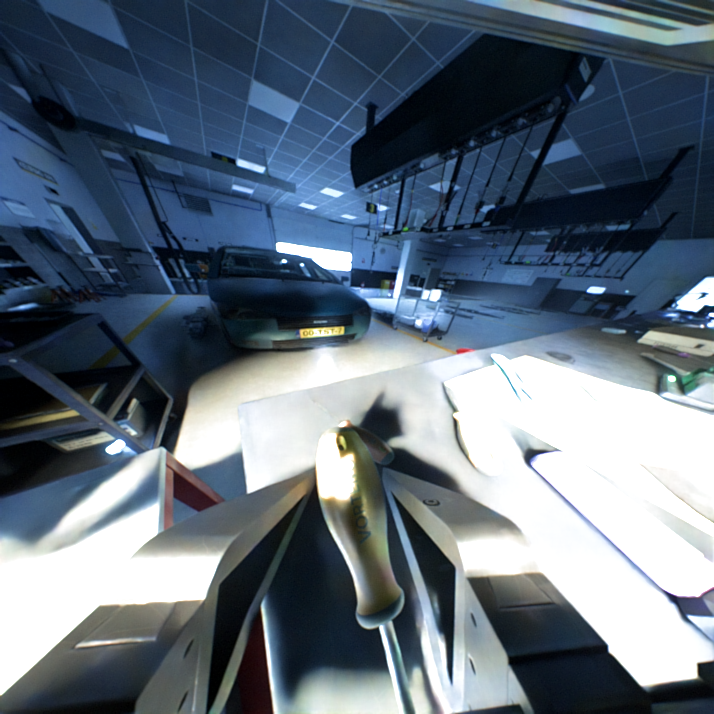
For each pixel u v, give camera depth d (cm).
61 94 290.1
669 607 12.5
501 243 1085.1
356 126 315.3
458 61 163.4
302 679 9.2
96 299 361.7
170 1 181.6
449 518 5.5
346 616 11.0
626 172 361.8
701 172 341.1
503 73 145.2
